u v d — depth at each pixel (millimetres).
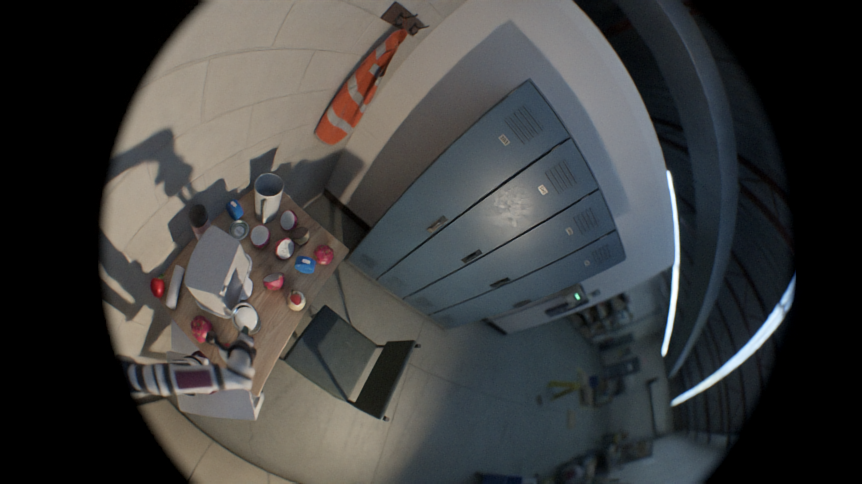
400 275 1583
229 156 409
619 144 962
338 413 1011
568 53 705
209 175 356
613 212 1286
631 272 1593
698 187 893
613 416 5355
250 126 418
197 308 337
